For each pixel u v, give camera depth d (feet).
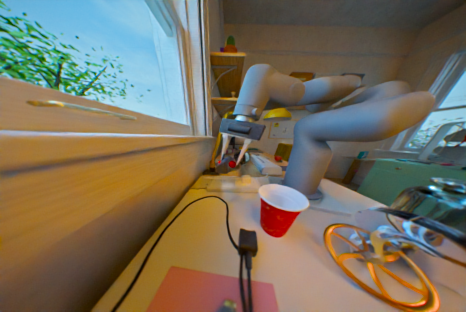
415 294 0.383
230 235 0.576
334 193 1.086
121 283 0.391
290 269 0.446
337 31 3.868
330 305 0.352
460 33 3.148
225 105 2.446
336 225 0.547
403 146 4.208
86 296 0.384
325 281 0.411
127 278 0.405
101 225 0.419
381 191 3.648
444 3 3.111
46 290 0.297
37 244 0.250
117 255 0.485
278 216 0.499
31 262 0.272
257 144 5.565
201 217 0.719
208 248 0.521
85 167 0.326
